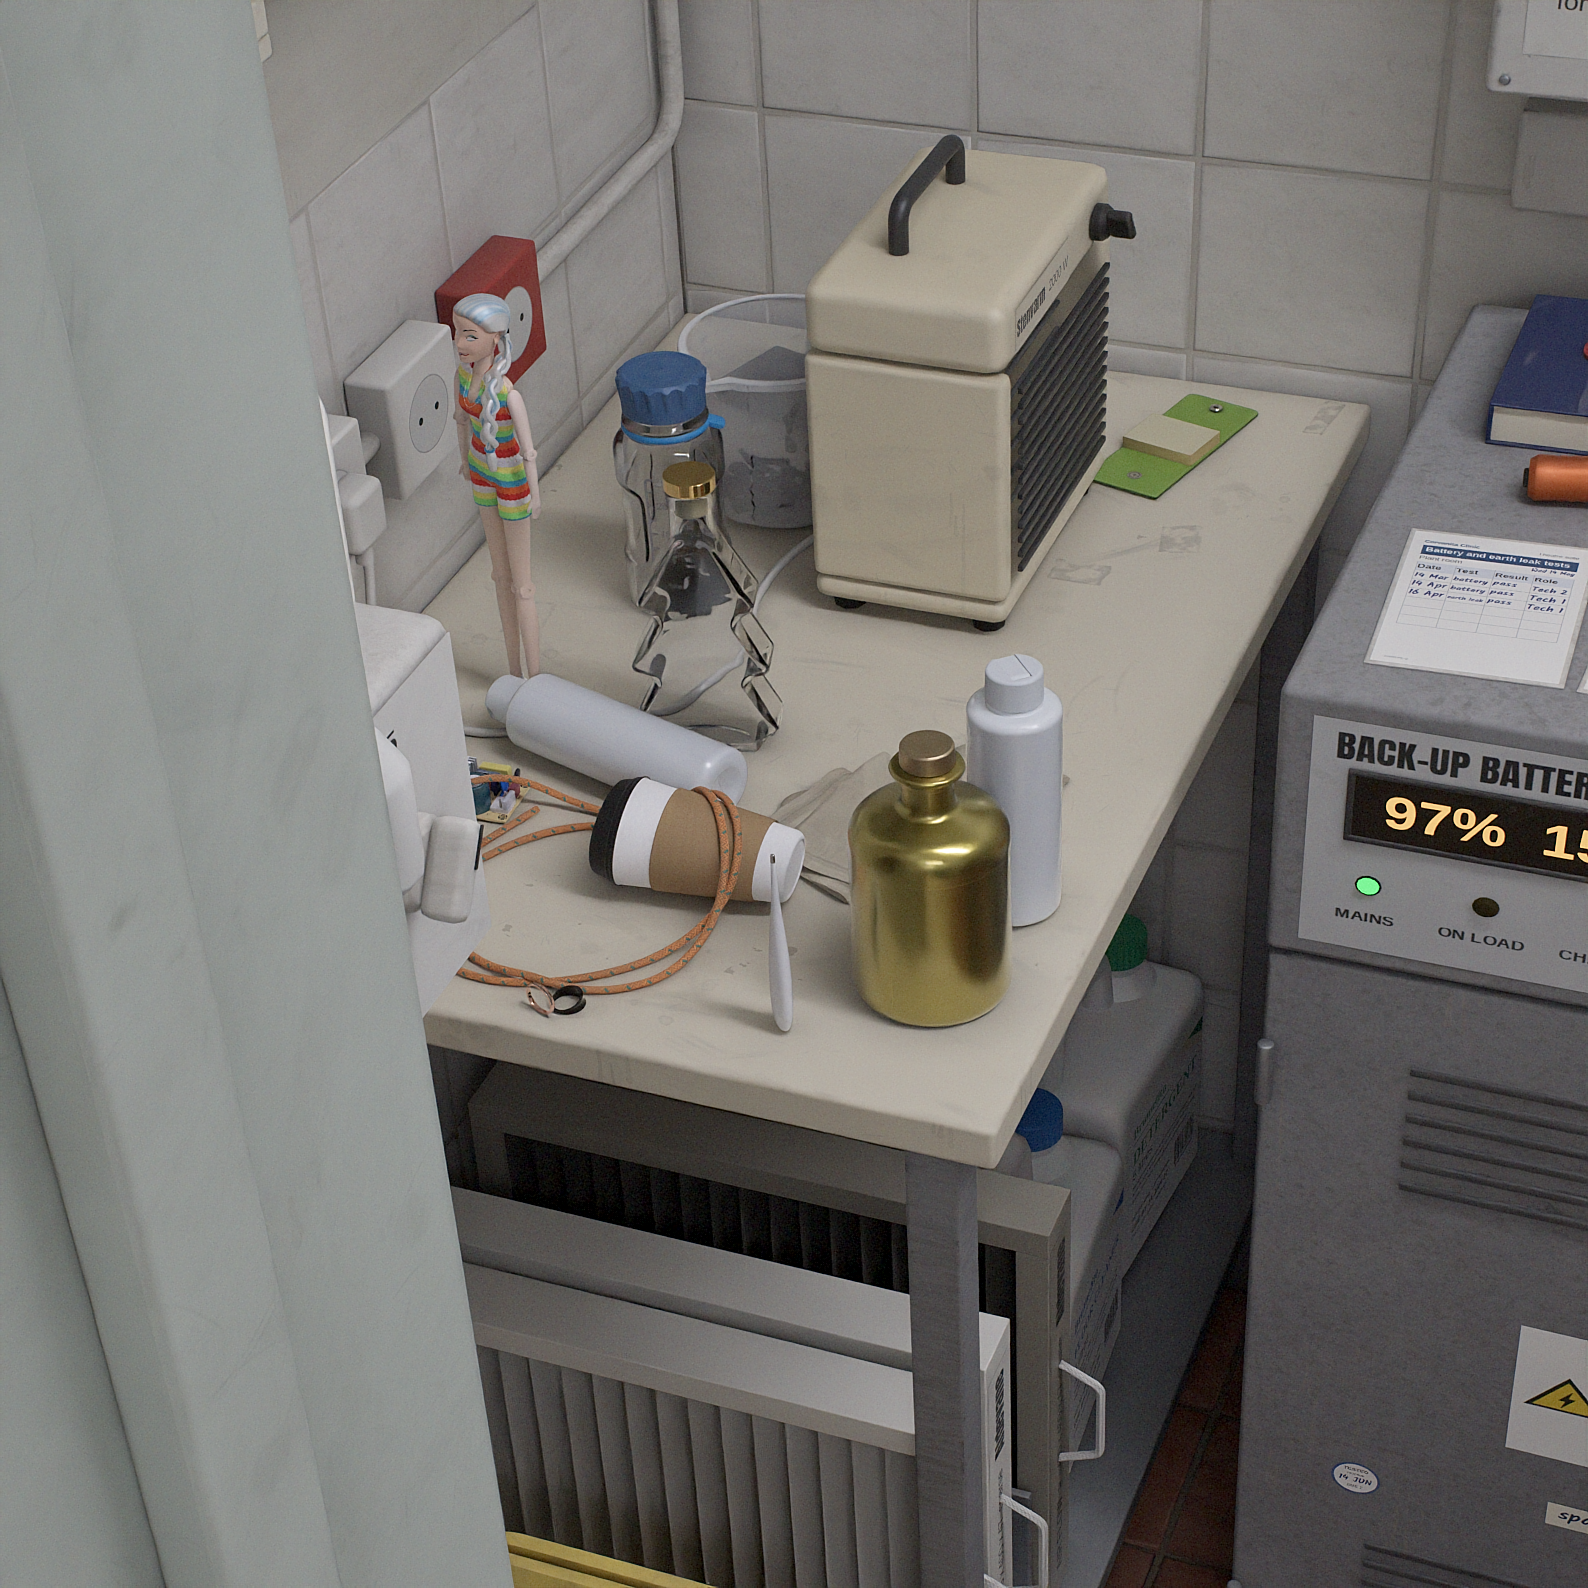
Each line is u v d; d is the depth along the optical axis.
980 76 2.150
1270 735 2.344
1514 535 1.868
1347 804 1.786
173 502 0.446
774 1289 1.997
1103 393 2.062
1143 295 2.209
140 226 0.424
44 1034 0.433
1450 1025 1.866
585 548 2.091
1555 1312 1.981
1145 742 1.886
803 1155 2.094
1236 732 2.416
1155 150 2.138
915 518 1.940
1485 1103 1.894
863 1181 2.071
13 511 0.388
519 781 1.850
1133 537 2.069
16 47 0.391
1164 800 1.840
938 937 1.642
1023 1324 2.085
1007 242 1.894
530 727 1.873
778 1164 2.088
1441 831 1.776
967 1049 1.672
